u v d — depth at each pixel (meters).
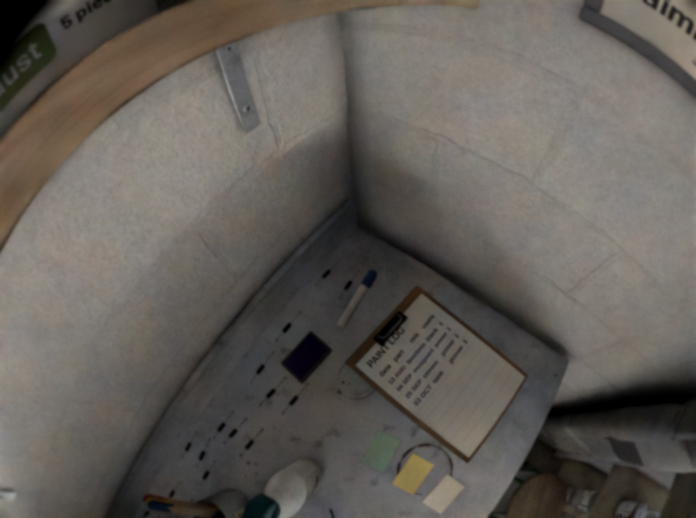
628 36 0.071
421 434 0.453
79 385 0.188
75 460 0.184
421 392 0.480
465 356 0.505
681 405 0.275
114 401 0.254
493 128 0.266
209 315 0.386
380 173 0.464
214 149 0.236
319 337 0.527
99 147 0.119
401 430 0.457
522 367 0.499
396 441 0.447
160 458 0.377
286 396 0.480
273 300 0.501
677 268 0.199
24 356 0.104
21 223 0.076
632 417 0.381
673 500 0.315
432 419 0.459
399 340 0.519
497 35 0.161
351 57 0.275
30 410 0.110
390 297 0.561
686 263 0.183
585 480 0.971
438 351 0.510
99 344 0.209
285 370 0.500
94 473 0.224
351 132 0.413
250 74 0.203
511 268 0.449
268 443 0.442
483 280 0.532
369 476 0.422
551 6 0.099
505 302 0.539
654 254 0.220
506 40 0.161
